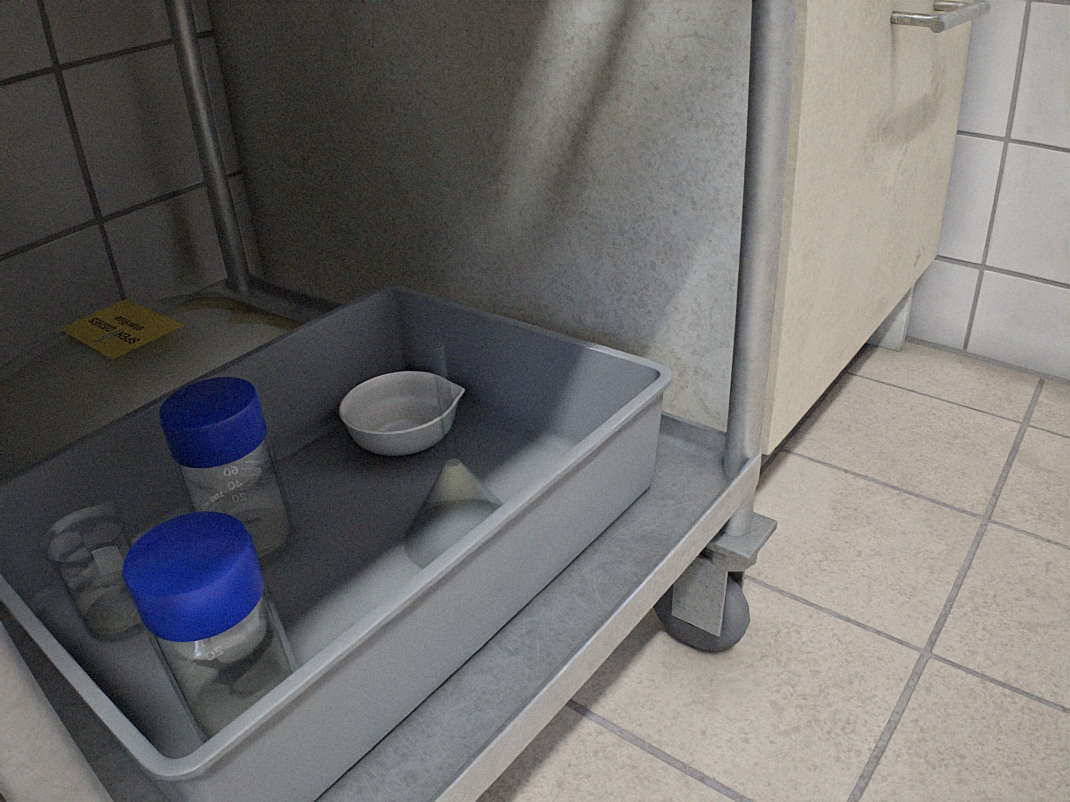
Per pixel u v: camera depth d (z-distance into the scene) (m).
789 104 0.388
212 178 0.746
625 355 0.489
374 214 0.760
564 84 0.563
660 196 0.556
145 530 0.491
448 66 0.621
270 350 0.534
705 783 0.513
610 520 0.472
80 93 0.710
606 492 0.454
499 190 0.647
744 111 0.489
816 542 0.700
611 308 0.630
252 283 0.815
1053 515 0.699
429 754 0.355
